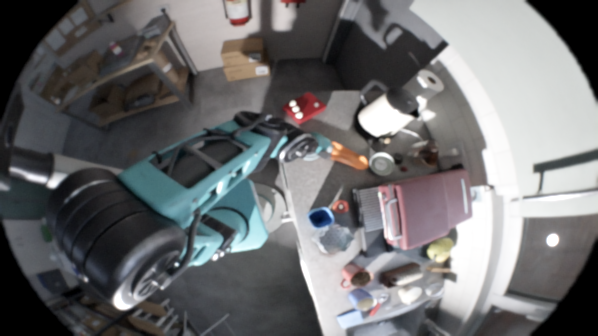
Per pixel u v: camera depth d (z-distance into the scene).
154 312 0.962
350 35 1.255
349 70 1.540
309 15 1.099
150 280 0.079
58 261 0.469
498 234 0.418
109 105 1.116
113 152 1.429
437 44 0.553
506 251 0.364
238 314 1.289
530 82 0.099
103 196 0.076
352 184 0.673
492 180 0.448
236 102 1.639
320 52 1.706
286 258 1.453
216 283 1.342
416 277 0.566
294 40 1.459
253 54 1.332
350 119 0.716
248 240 0.611
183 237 0.115
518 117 0.151
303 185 0.657
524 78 0.106
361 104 0.734
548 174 0.110
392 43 0.849
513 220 0.367
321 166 0.673
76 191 0.063
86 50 0.536
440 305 0.599
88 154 1.374
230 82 1.671
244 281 1.376
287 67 1.758
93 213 0.063
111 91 1.060
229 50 1.258
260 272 1.408
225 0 0.757
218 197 0.193
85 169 0.079
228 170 0.172
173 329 1.005
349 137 0.702
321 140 0.437
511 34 0.072
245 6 0.802
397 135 0.726
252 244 0.610
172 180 0.129
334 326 0.560
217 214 0.535
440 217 0.389
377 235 0.620
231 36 1.243
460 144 0.571
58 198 0.050
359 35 1.133
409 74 0.854
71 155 1.322
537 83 0.086
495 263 0.399
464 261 0.546
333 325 0.561
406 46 0.757
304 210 0.643
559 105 0.062
